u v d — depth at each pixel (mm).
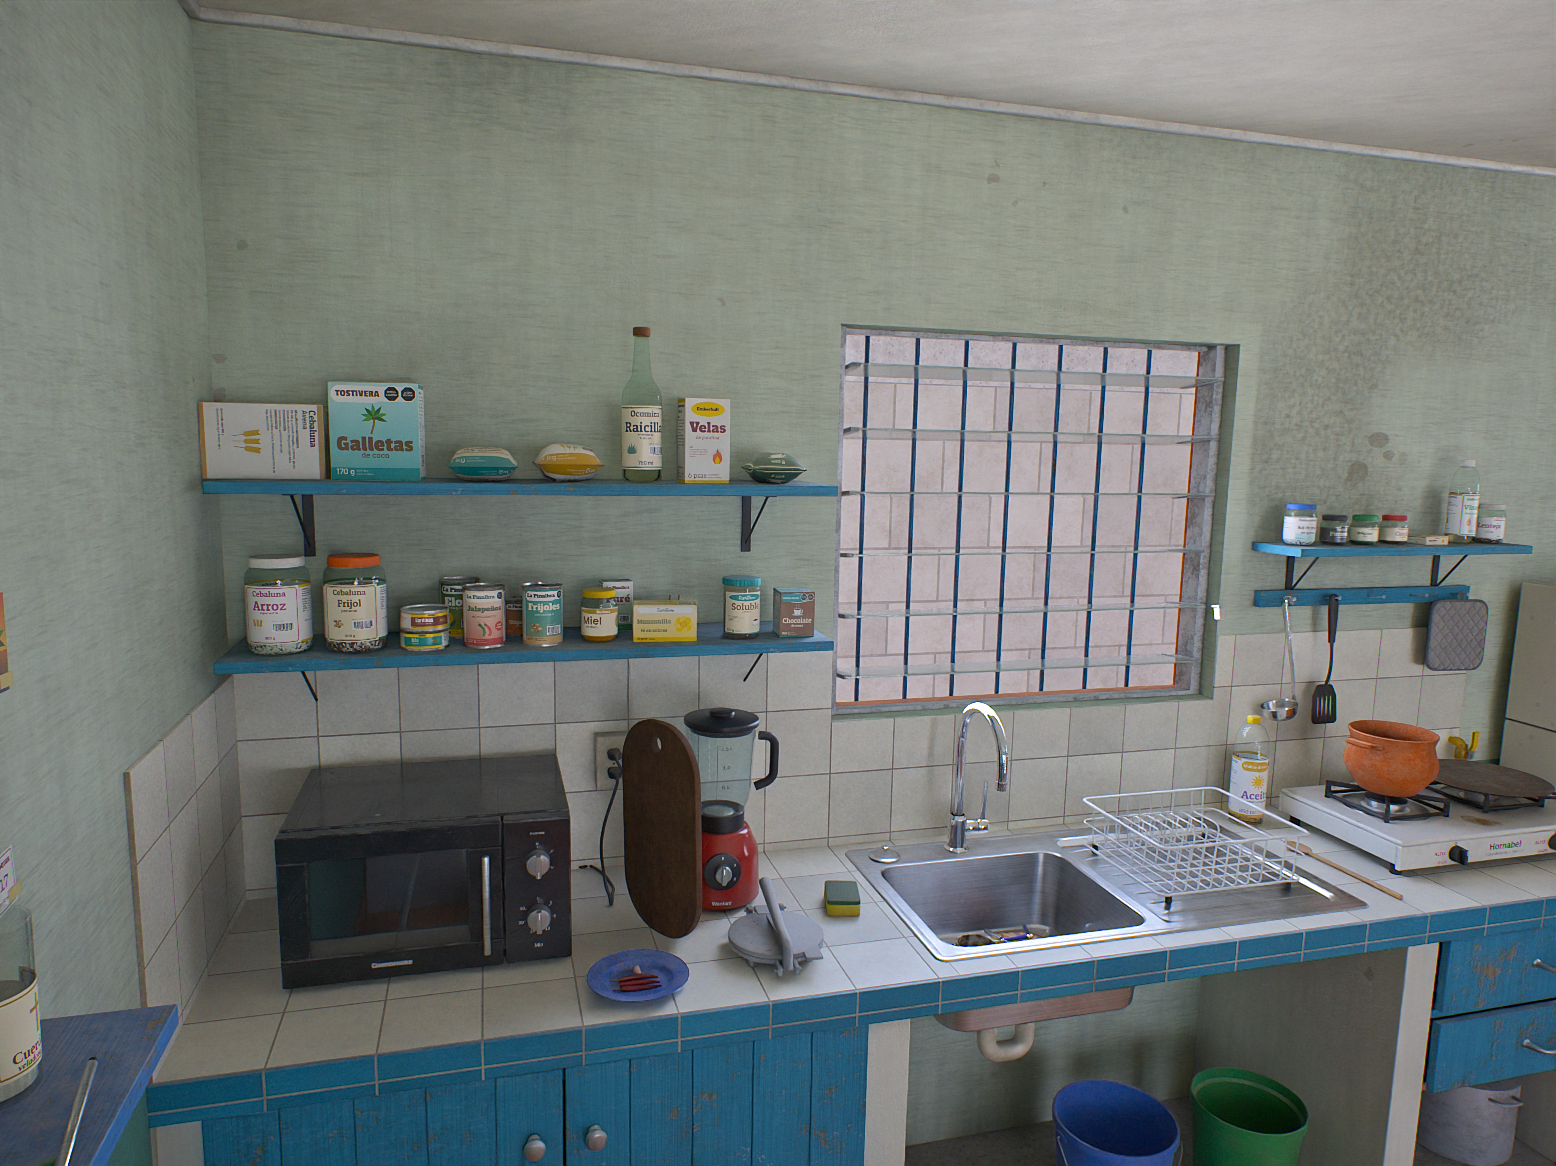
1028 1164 2436
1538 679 2672
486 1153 1573
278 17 1783
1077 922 2206
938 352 3706
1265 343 2440
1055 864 2288
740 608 1969
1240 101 2129
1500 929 2081
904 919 1952
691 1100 1654
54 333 1172
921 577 3816
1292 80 2003
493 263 1952
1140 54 1886
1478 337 2608
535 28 1818
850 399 3642
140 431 1458
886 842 2338
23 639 1077
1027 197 2224
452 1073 1532
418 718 2028
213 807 1767
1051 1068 2577
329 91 1836
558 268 1985
